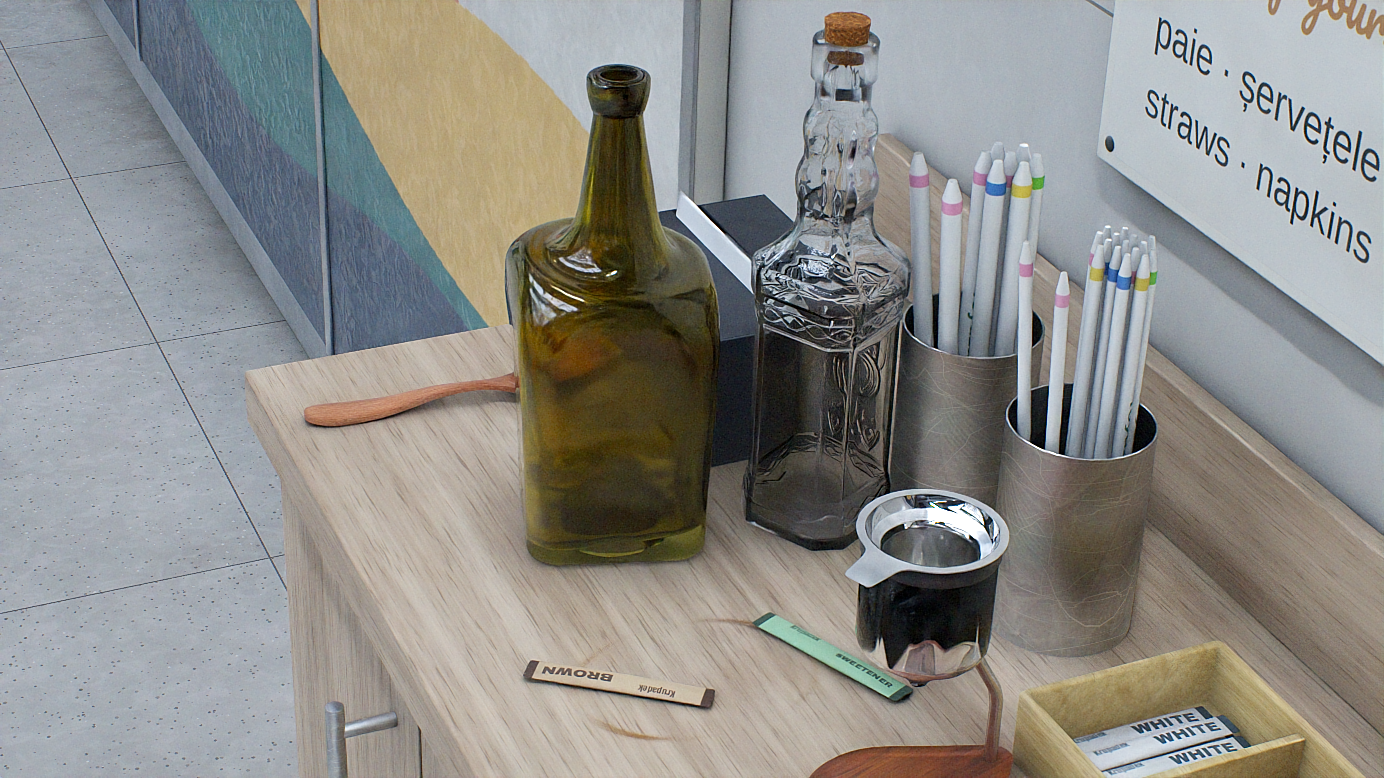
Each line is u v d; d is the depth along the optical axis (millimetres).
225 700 2831
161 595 3009
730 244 1586
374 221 2991
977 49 1637
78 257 3786
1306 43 1283
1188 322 1465
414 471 1536
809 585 1440
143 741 2760
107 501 3189
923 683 1205
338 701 1646
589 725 1319
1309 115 1292
